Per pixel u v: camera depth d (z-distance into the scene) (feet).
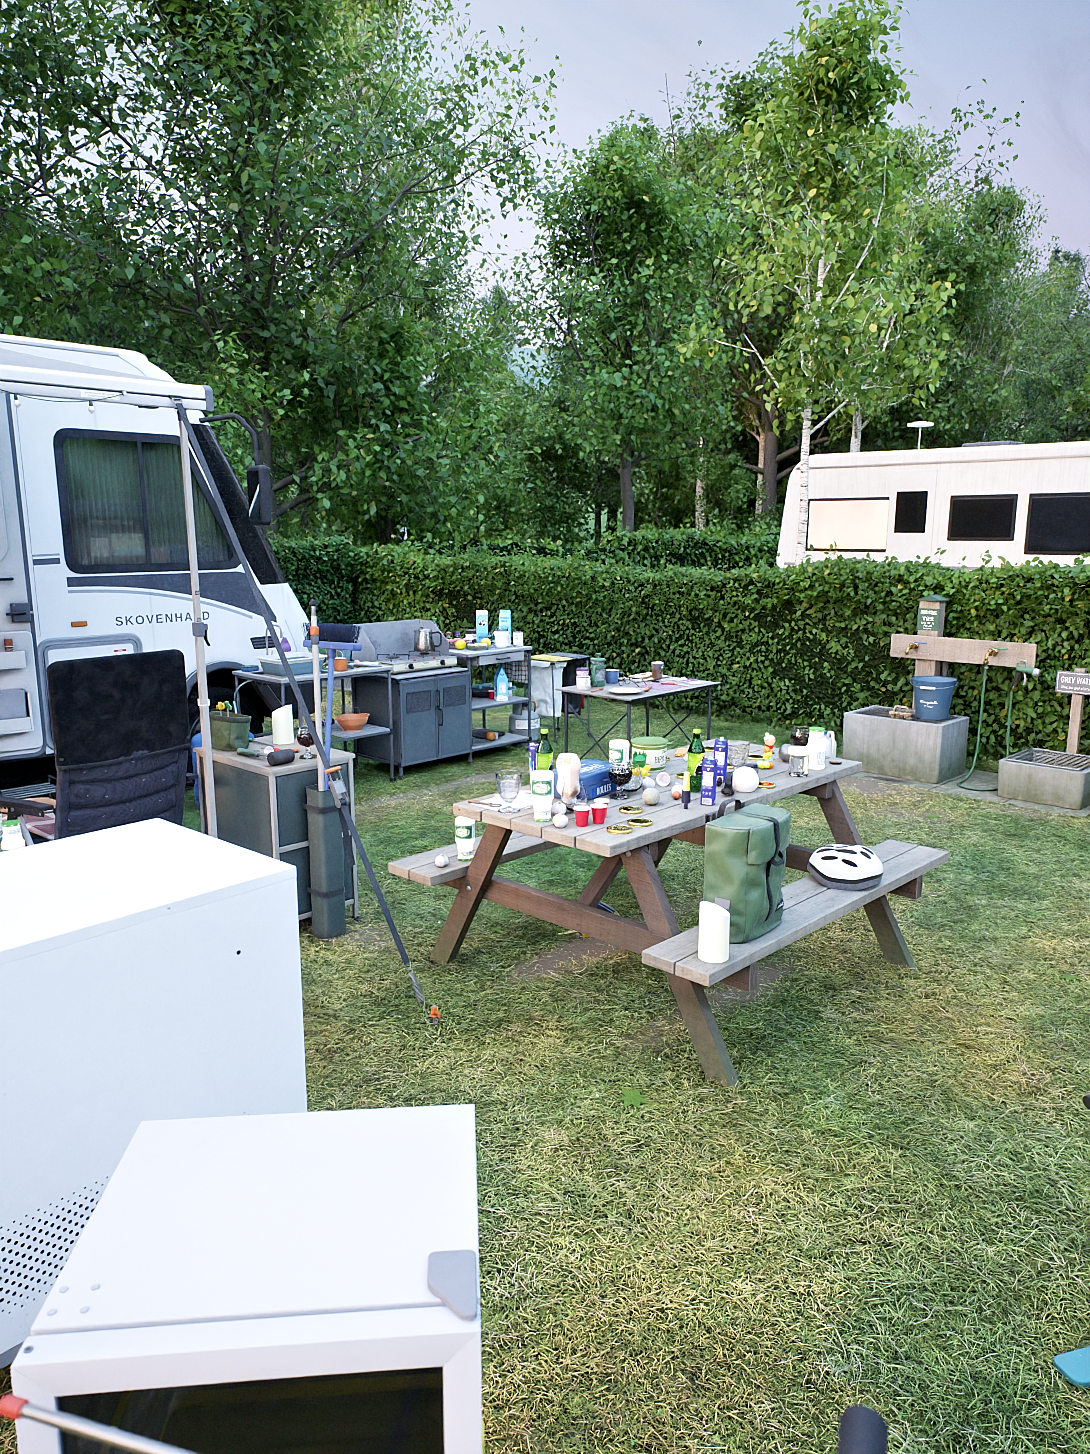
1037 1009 12.453
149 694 13.517
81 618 20.212
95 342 112.041
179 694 13.835
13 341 18.729
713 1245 8.427
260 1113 8.088
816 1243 8.491
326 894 14.382
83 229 46.155
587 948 14.252
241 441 121.425
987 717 24.751
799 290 27.188
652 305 67.462
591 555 49.340
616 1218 8.744
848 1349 7.396
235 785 14.672
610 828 11.122
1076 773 20.912
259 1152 4.837
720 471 112.214
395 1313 3.866
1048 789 21.329
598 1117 10.241
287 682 20.970
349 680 38.107
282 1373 3.752
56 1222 6.995
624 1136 9.919
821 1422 6.847
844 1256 8.324
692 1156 9.590
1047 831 19.285
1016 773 21.707
